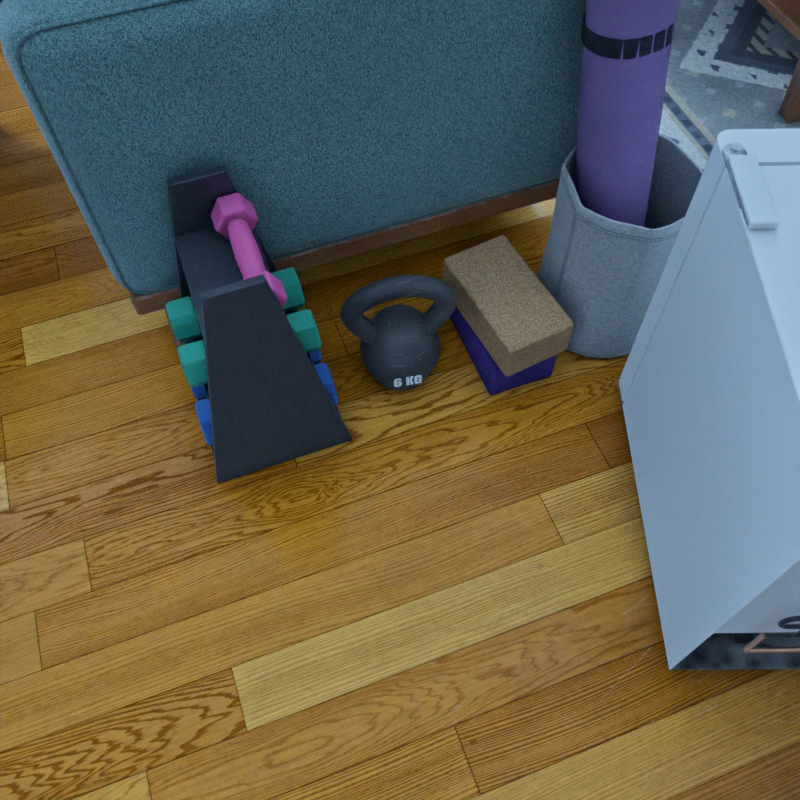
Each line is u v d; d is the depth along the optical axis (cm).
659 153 113.7
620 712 98.9
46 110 84.3
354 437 120.0
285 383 101.3
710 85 161.6
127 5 79.1
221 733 98.1
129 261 104.5
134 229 100.0
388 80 95.6
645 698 99.7
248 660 102.7
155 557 110.3
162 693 100.7
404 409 122.5
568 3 95.4
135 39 80.6
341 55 89.9
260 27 83.9
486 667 101.9
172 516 113.5
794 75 149.3
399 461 117.8
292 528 112.3
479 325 117.8
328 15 85.4
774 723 98.0
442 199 115.6
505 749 96.8
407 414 122.1
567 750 96.6
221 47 84.2
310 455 118.5
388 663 102.3
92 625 105.4
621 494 114.5
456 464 117.4
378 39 90.0
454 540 111.1
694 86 161.6
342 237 115.3
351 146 101.7
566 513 113.1
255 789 94.7
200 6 80.8
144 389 125.0
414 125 102.7
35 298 135.1
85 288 136.1
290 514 113.5
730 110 157.5
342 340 129.7
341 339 129.8
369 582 108.0
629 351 126.1
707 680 100.8
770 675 101.0
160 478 116.8
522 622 104.9
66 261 139.4
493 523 112.4
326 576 108.6
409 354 116.2
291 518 113.2
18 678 101.9
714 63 165.4
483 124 106.6
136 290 110.5
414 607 106.2
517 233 141.7
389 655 102.9
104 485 116.3
